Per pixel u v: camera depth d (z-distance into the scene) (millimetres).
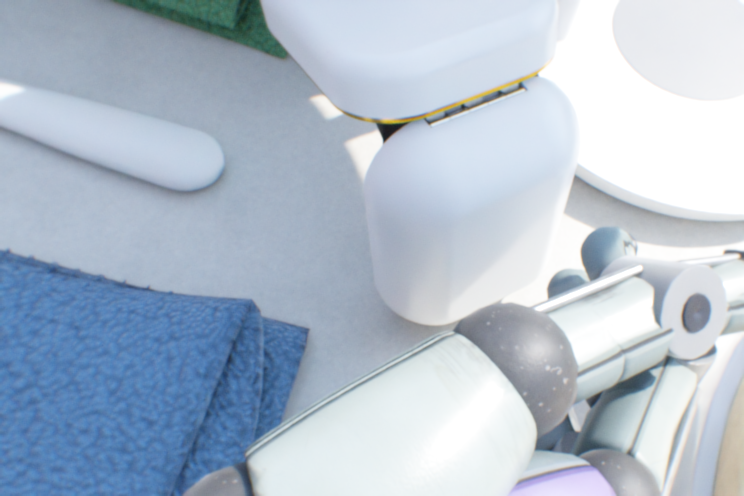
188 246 253
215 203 262
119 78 282
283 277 252
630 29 305
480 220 189
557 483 98
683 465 171
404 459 84
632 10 310
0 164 259
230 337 213
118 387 206
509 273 225
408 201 180
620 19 307
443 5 183
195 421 203
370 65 166
